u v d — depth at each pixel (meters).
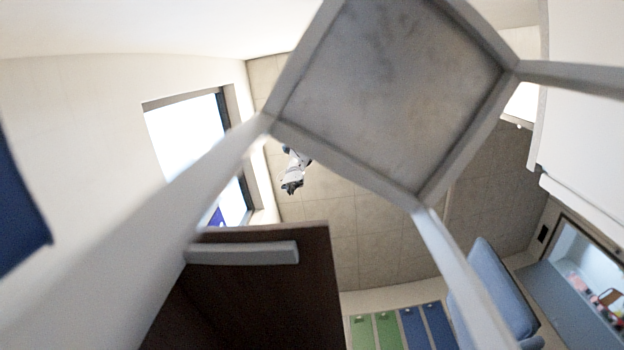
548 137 0.502
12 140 0.236
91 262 0.060
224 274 0.553
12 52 0.200
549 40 0.411
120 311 0.055
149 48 0.670
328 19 0.294
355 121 0.389
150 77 0.749
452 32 0.318
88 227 0.433
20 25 0.160
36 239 0.115
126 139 0.625
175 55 0.915
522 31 0.545
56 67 0.337
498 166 2.347
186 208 0.118
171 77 0.892
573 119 0.394
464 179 2.423
